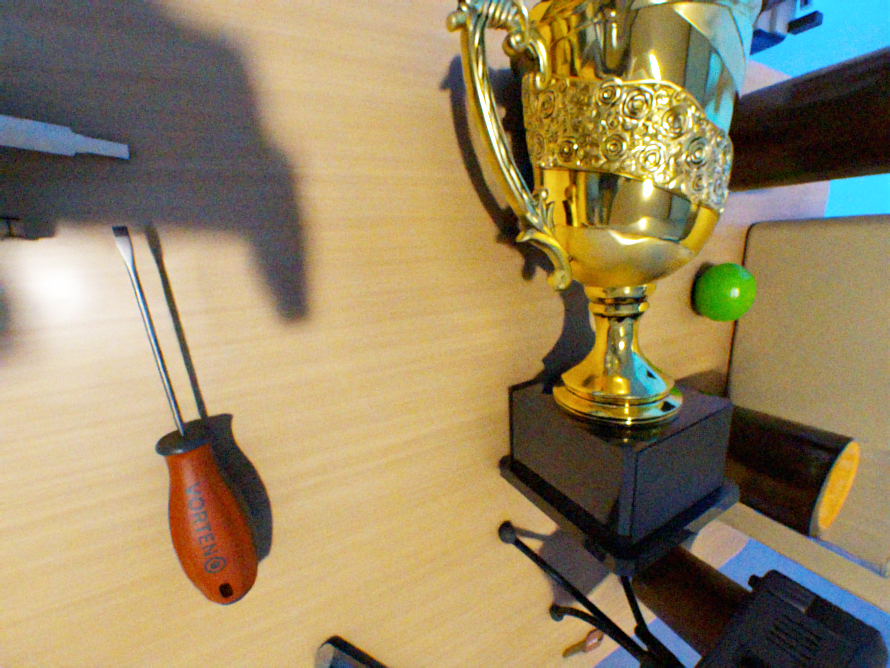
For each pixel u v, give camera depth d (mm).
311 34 130
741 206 280
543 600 275
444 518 211
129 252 110
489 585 243
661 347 271
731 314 252
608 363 168
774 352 289
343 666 187
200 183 125
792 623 149
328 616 190
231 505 135
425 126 156
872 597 261
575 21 113
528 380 216
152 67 113
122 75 110
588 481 158
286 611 178
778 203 306
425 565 212
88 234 115
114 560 139
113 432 130
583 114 121
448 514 212
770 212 303
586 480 159
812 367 269
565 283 148
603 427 156
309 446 165
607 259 139
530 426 189
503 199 181
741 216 283
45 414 120
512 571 250
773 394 296
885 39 637
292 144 135
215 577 133
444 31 150
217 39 118
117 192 116
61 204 111
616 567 144
